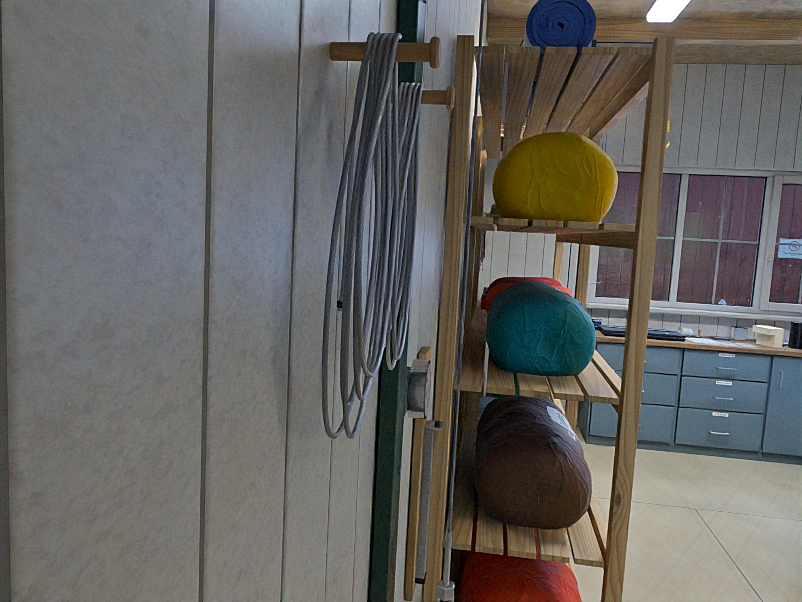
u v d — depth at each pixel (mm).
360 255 446
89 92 230
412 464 1356
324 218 552
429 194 1366
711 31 3804
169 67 283
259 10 380
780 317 4762
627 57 1678
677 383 4542
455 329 1797
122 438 266
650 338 4577
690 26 3819
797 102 4669
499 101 2312
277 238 438
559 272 4026
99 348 246
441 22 1370
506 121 2707
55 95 213
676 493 3839
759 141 4735
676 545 3175
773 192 4777
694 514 3554
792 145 4703
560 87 2049
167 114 284
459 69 1723
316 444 577
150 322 282
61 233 220
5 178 195
